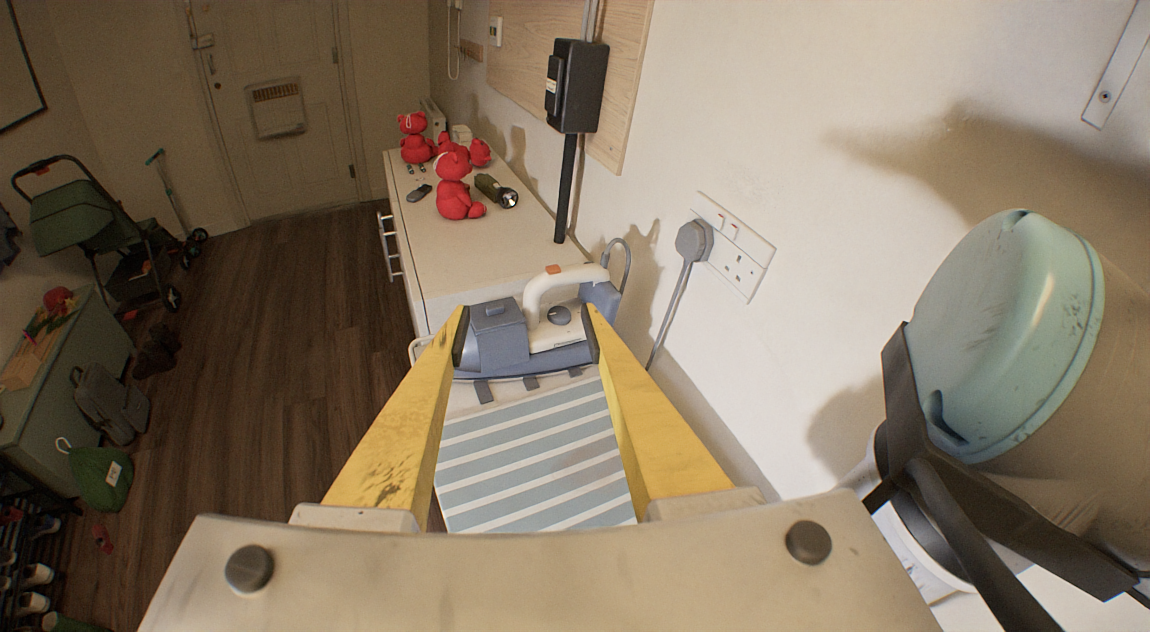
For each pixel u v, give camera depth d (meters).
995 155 0.191
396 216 0.870
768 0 0.316
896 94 0.246
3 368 0.716
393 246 2.245
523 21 0.816
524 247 0.821
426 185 0.961
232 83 1.660
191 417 1.258
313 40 1.747
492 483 0.447
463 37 1.350
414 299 0.672
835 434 0.391
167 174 1.752
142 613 0.721
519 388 0.566
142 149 1.564
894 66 0.237
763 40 0.342
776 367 0.457
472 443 0.481
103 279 1.474
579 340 0.578
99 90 1.200
